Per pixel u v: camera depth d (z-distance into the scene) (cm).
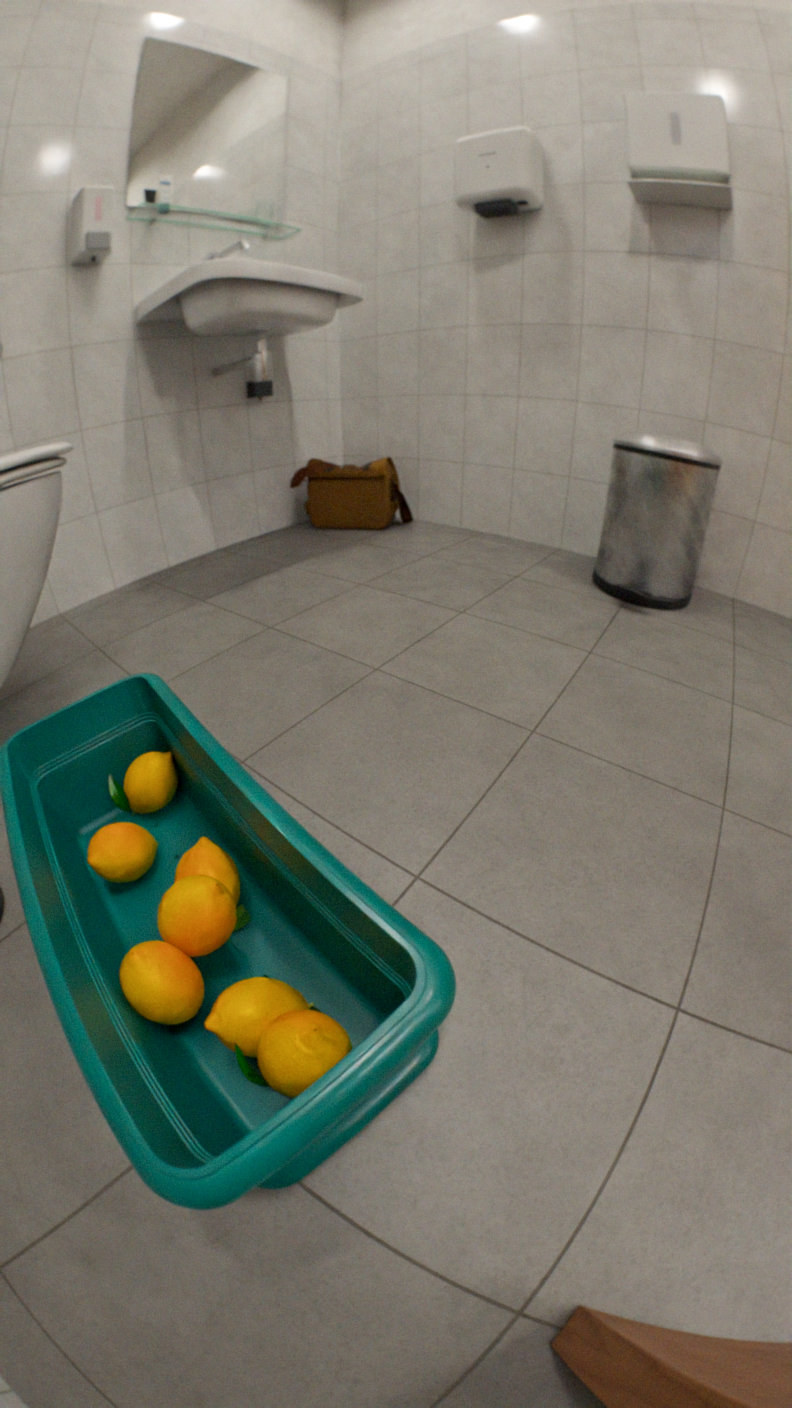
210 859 38.1
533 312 107.4
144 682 47.4
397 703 71.5
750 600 113.8
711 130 39.0
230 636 91.0
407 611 100.1
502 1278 14.4
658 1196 18.0
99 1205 15.3
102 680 77.2
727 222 60.4
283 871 34.1
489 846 49.0
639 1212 17.3
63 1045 26.3
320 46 53.7
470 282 111.2
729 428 94.5
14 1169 14.8
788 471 89.7
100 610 106.8
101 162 48.3
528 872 45.9
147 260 79.0
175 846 46.5
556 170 74.1
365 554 135.6
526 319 109.9
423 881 45.3
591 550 139.0
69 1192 15.3
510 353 119.1
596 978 35.4
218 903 31.6
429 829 51.1
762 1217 13.4
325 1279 14.3
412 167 91.8
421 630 92.4
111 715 46.6
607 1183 19.9
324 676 78.0
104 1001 22.5
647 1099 25.3
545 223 87.5
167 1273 12.1
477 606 102.8
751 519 103.0
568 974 36.1
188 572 127.9
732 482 101.6
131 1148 12.4
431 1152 23.5
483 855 48.0
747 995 31.1
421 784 57.1
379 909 25.8
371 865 46.9
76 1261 10.1
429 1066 29.6
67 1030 16.9
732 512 105.7
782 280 62.0
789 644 93.2
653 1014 31.6
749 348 78.9
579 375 111.6
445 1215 19.1
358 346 146.2
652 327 91.4
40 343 69.9
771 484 94.6
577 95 52.1
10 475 42.4
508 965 37.3
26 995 29.2
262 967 35.8
